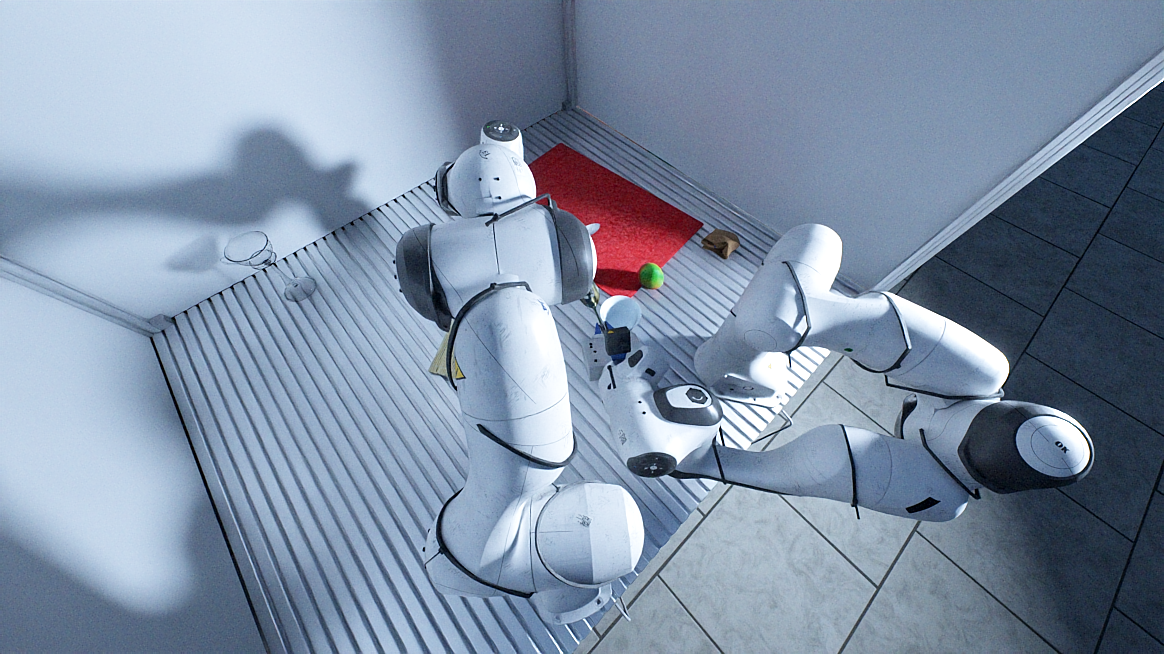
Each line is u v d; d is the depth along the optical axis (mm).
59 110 645
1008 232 2194
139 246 835
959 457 447
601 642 1305
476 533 358
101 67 645
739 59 873
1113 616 1320
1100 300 1957
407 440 809
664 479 763
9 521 474
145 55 668
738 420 819
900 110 711
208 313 977
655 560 1421
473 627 650
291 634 649
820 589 1369
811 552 1426
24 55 590
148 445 723
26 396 596
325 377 883
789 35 771
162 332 955
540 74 1241
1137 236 2166
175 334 947
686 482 759
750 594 1365
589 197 1162
